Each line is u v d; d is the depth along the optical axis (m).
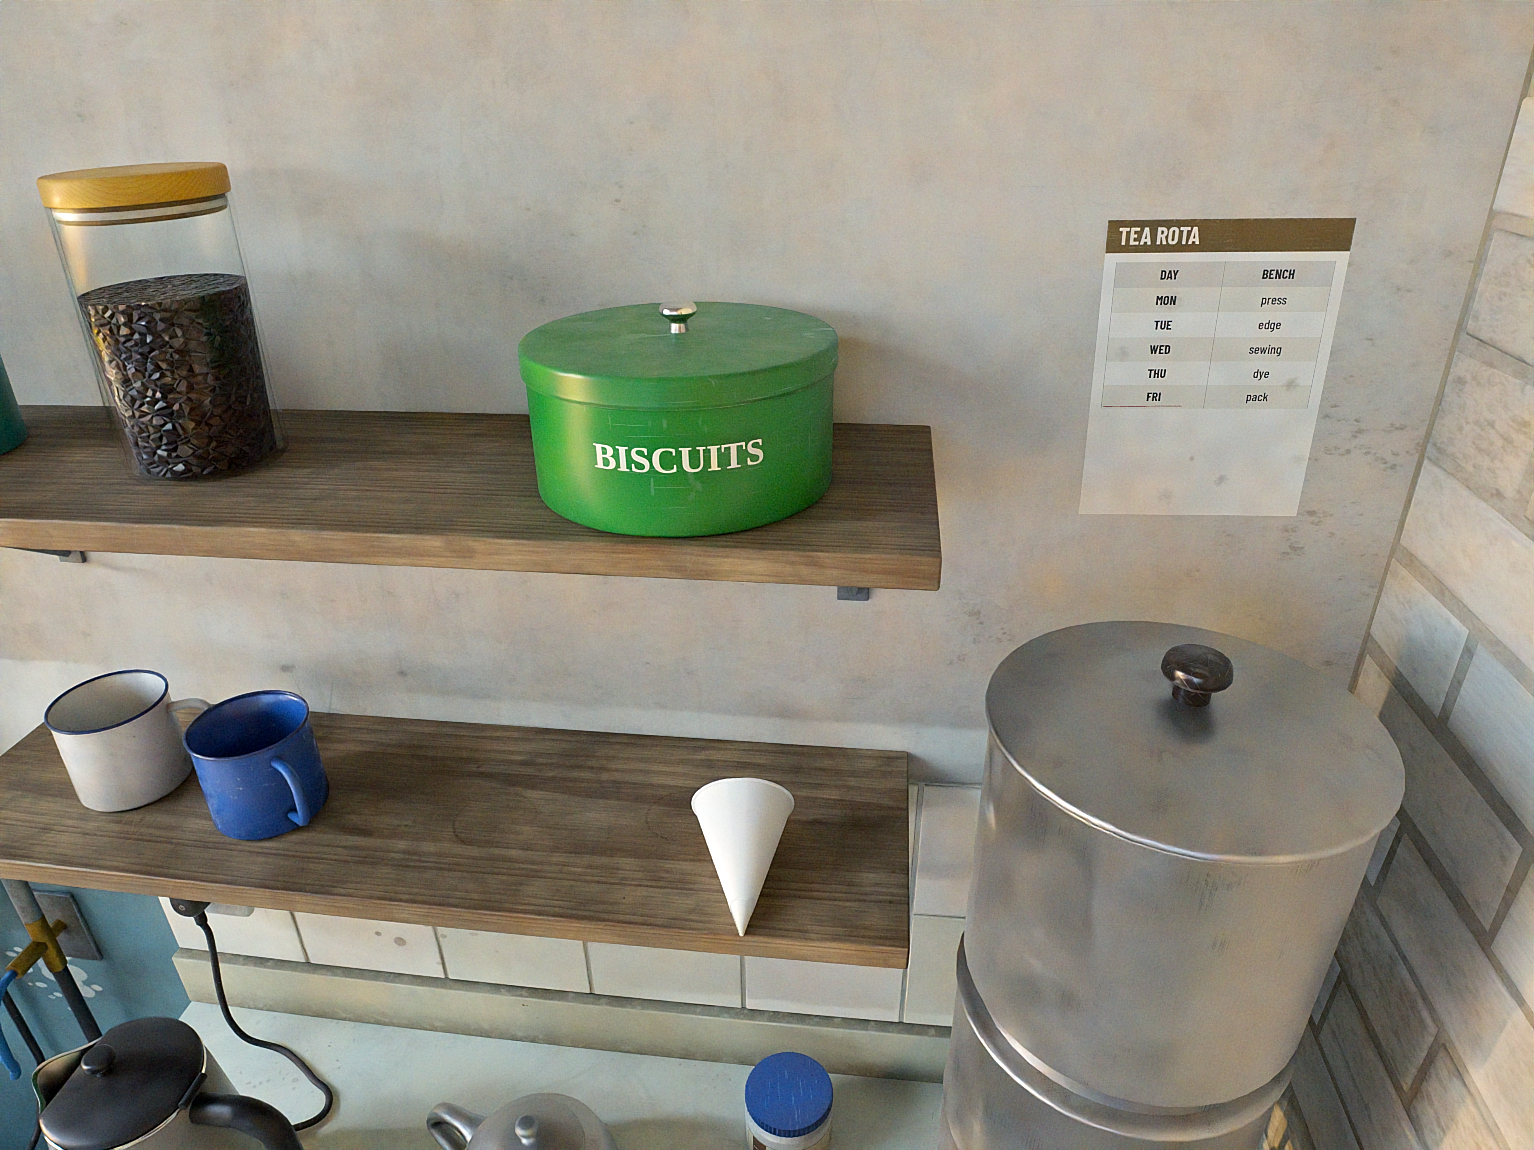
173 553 0.551
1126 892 0.473
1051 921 0.513
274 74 0.623
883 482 0.586
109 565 0.821
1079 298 0.631
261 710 0.760
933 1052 0.950
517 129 0.623
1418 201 0.579
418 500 0.569
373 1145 0.916
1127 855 0.464
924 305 0.644
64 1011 1.137
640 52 0.594
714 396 0.483
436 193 0.647
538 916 0.653
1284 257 0.603
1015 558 0.720
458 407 0.717
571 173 0.631
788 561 0.507
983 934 0.580
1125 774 0.482
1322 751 0.492
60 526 0.552
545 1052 1.008
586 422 0.499
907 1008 0.943
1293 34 0.548
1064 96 0.578
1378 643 0.701
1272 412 0.648
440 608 0.800
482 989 0.995
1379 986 0.665
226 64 0.623
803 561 0.506
